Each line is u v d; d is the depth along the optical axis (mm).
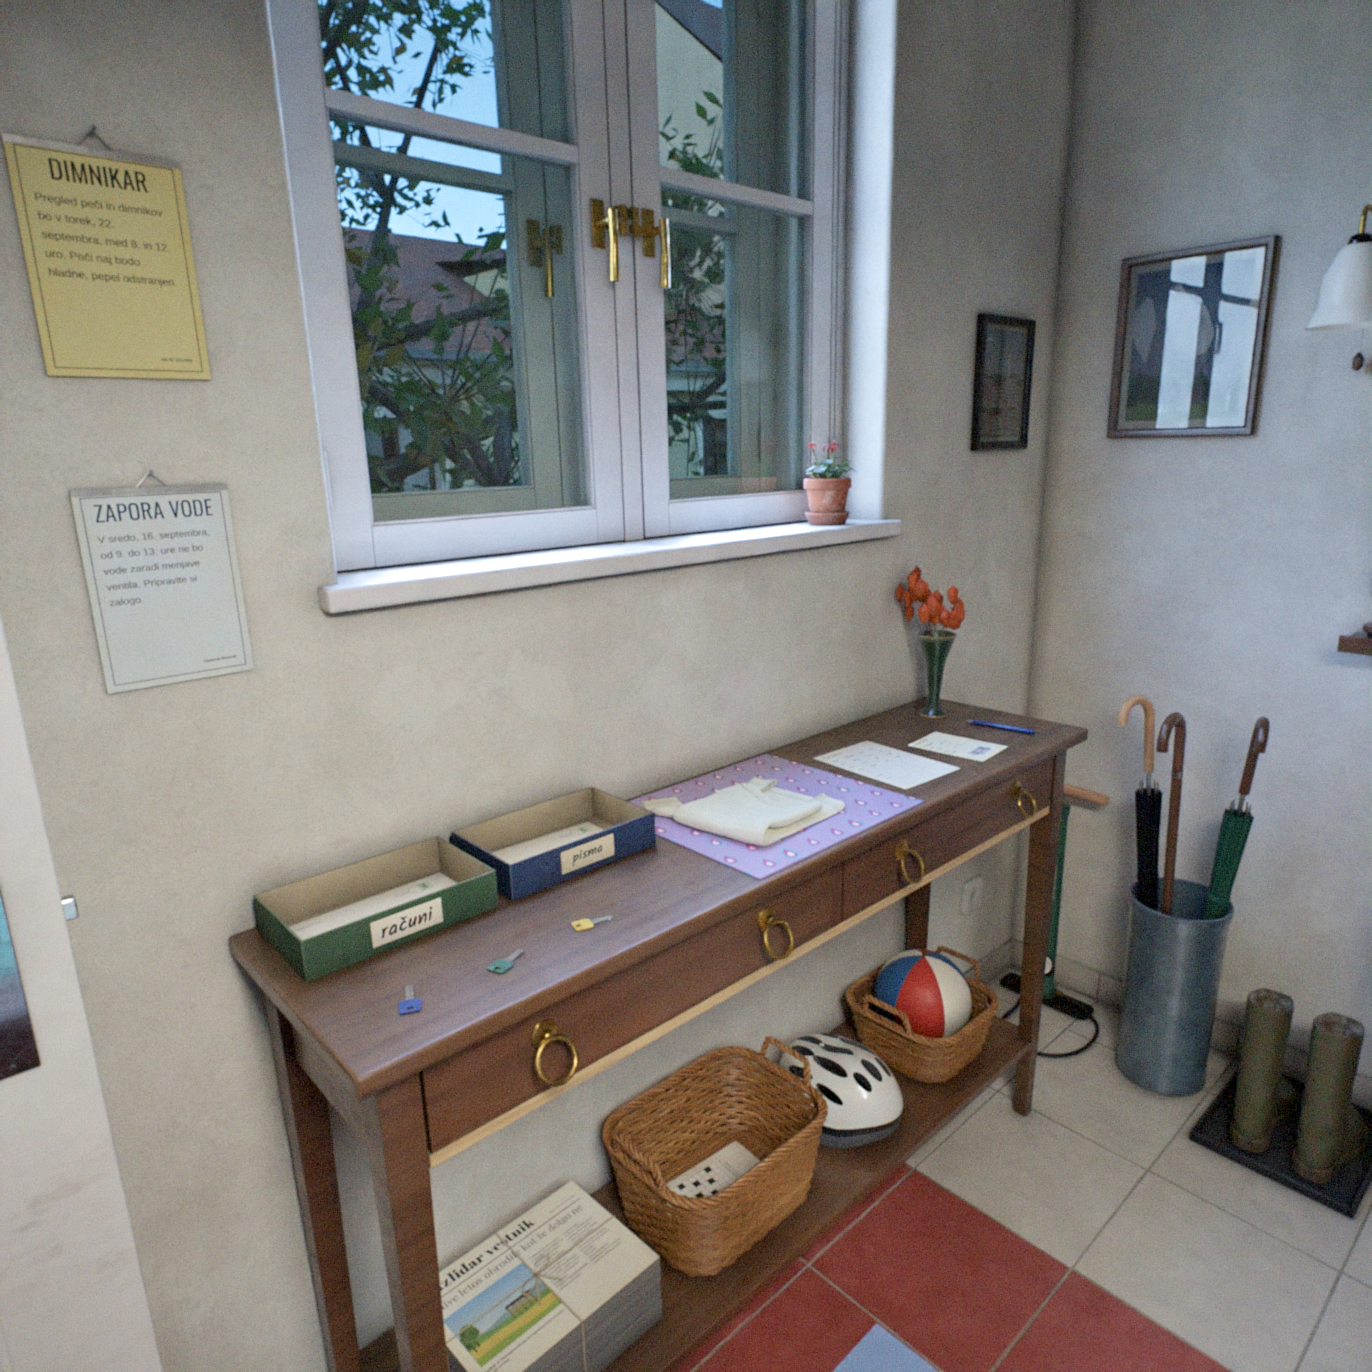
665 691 1531
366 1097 858
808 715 1800
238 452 1029
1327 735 1936
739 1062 1705
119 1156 1071
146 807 1027
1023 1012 1969
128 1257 894
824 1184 1605
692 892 1187
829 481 1724
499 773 1337
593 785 1461
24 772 770
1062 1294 1601
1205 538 2036
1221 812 2120
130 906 1033
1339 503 1844
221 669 1052
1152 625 2154
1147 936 2021
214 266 982
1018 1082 2014
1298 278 1824
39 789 955
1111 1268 1648
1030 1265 1658
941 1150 1931
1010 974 2535
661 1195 1385
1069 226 2122
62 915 806
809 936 1344
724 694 1629
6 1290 830
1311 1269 1637
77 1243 862
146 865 1037
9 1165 814
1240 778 2076
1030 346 2095
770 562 1652
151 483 977
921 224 1779
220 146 967
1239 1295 1591
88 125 890
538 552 1425
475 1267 1329
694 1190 1584
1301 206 1799
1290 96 1779
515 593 1303
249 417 1031
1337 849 1962
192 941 1085
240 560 1050
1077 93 2056
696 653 1565
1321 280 1680
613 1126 1529
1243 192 1864
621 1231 1384
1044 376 2190
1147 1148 1923
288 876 1150
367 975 1016
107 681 977
